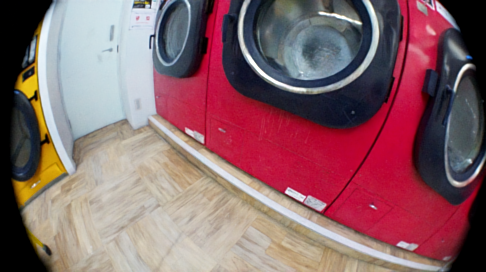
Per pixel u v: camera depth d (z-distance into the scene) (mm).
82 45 534
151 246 478
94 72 827
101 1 397
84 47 569
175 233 581
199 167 1004
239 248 587
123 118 1395
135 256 399
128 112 1246
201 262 489
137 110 1215
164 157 1033
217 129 902
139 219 573
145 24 828
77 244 237
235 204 814
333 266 496
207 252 540
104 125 1181
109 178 706
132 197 667
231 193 880
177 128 1244
